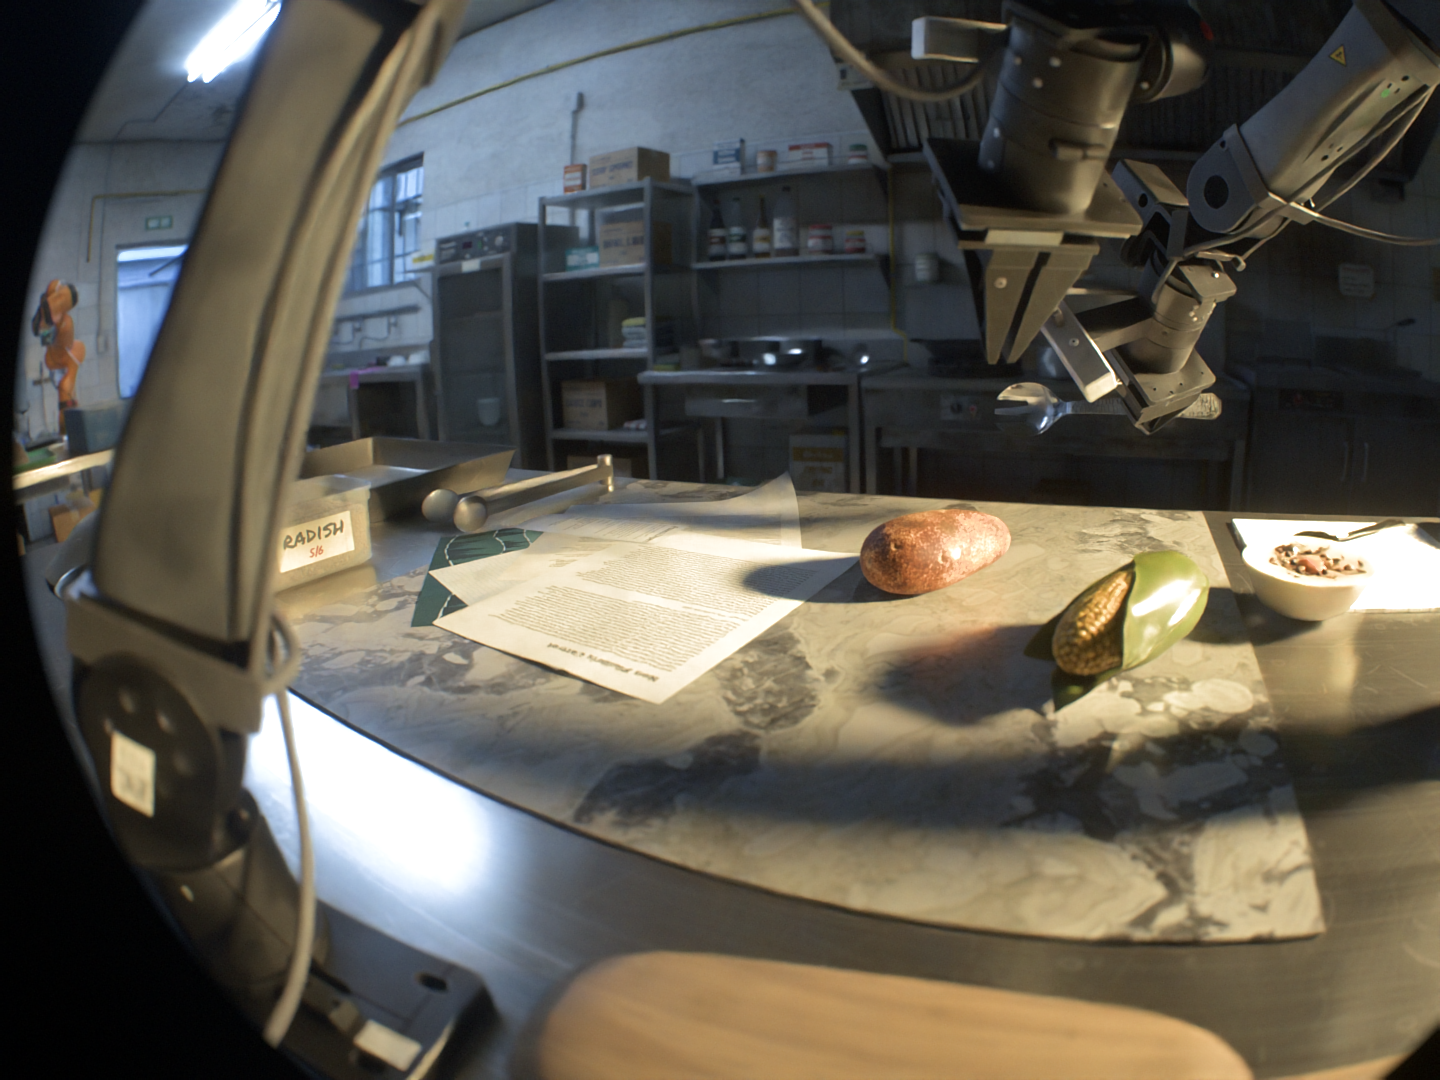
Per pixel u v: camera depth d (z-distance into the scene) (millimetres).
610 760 335
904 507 800
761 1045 148
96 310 3244
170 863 114
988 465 3213
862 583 582
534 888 240
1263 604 494
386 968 166
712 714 385
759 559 636
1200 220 480
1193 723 347
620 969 175
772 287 3389
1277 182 413
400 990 158
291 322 150
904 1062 141
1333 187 2505
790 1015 159
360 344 3961
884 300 3235
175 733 121
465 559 628
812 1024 155
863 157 3002
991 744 350
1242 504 2407
